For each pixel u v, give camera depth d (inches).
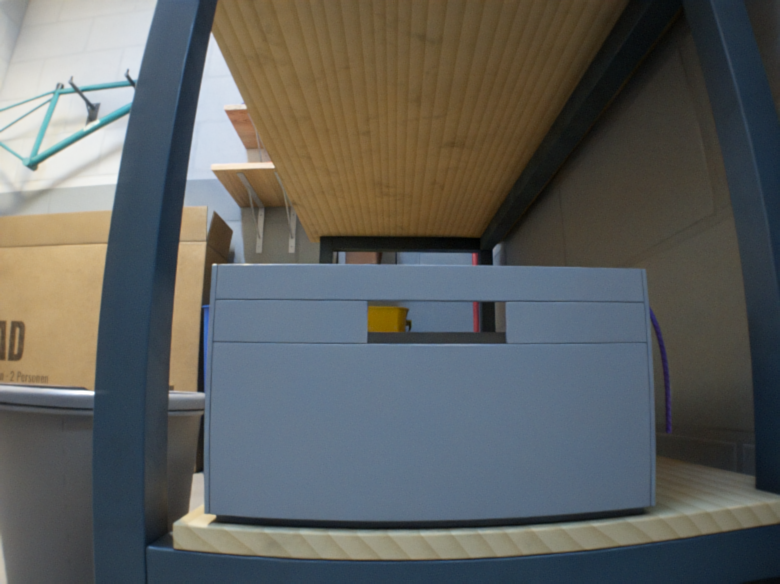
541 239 46.26
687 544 11.33
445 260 80.41
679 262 23.22
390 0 21.56
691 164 21.71
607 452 11.95
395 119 32.92
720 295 19.84
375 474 11.78
